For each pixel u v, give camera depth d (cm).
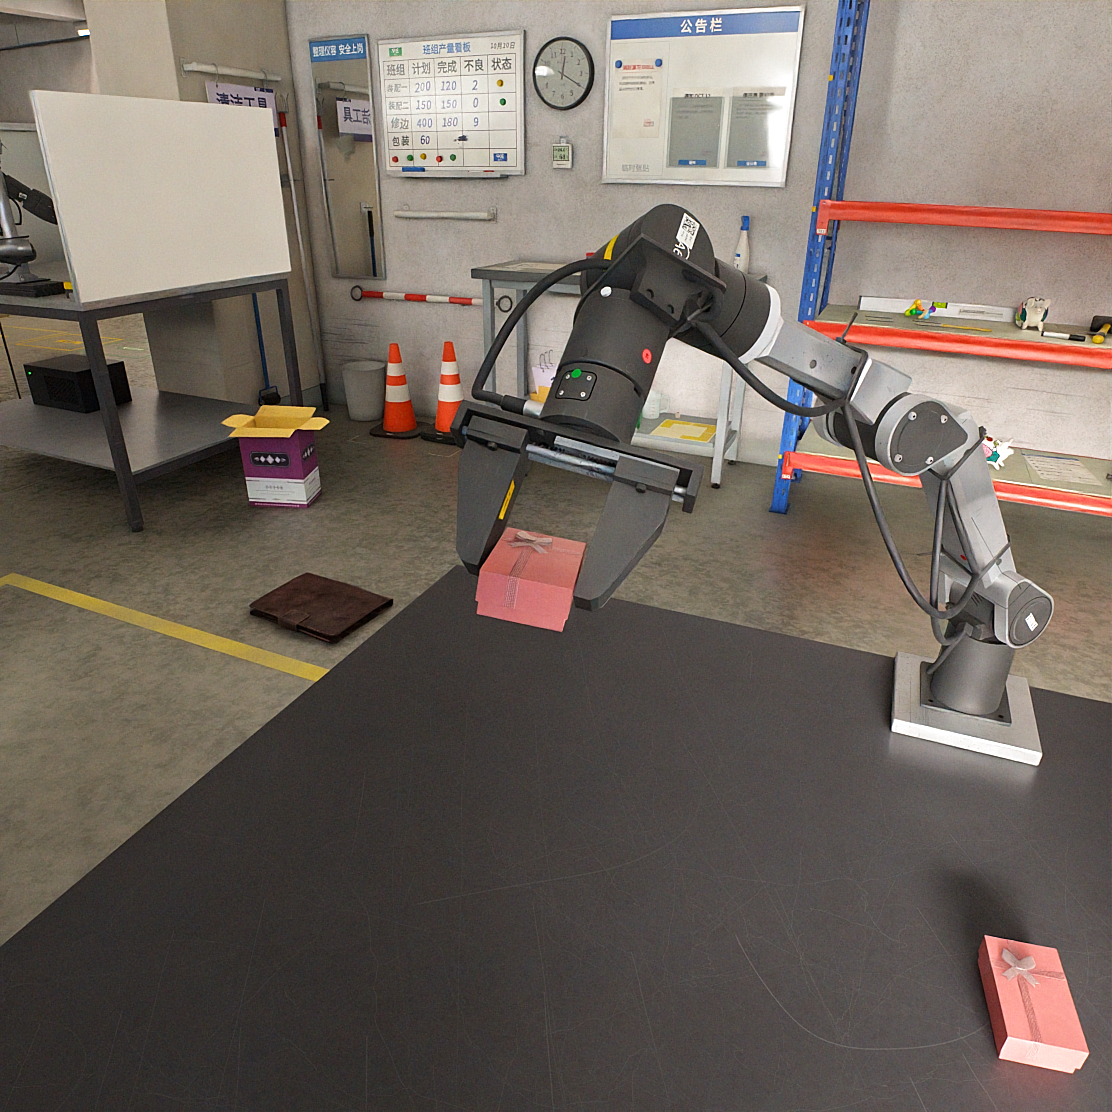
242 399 392.5
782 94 298.6
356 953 56.8
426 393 424.6
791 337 53.2
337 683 87.2
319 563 267.7
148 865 63.6
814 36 287.6
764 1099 47.7
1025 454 301.8
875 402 57.6
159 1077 48.2
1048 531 299.3
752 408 356.0
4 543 279.4
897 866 64.5
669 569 266.5
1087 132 265.9
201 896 61.0
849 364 56.0
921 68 278.2
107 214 250.7
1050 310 292.9
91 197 244.5
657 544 284.4
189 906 60.1
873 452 59.9
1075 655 220.1
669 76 312.1
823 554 278.4
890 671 90.4
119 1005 52.5
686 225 47.0
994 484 274.7
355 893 61.6
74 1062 48.8
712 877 63.5
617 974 55.5
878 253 309.3
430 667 90.3
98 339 258.9
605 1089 48.2
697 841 67.0
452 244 382.6
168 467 295.6
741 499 324.9
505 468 44.6
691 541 287.1
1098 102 261.2
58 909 59.4
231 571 261.6
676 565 269.3
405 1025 51.9
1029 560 275.9
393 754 76.7
